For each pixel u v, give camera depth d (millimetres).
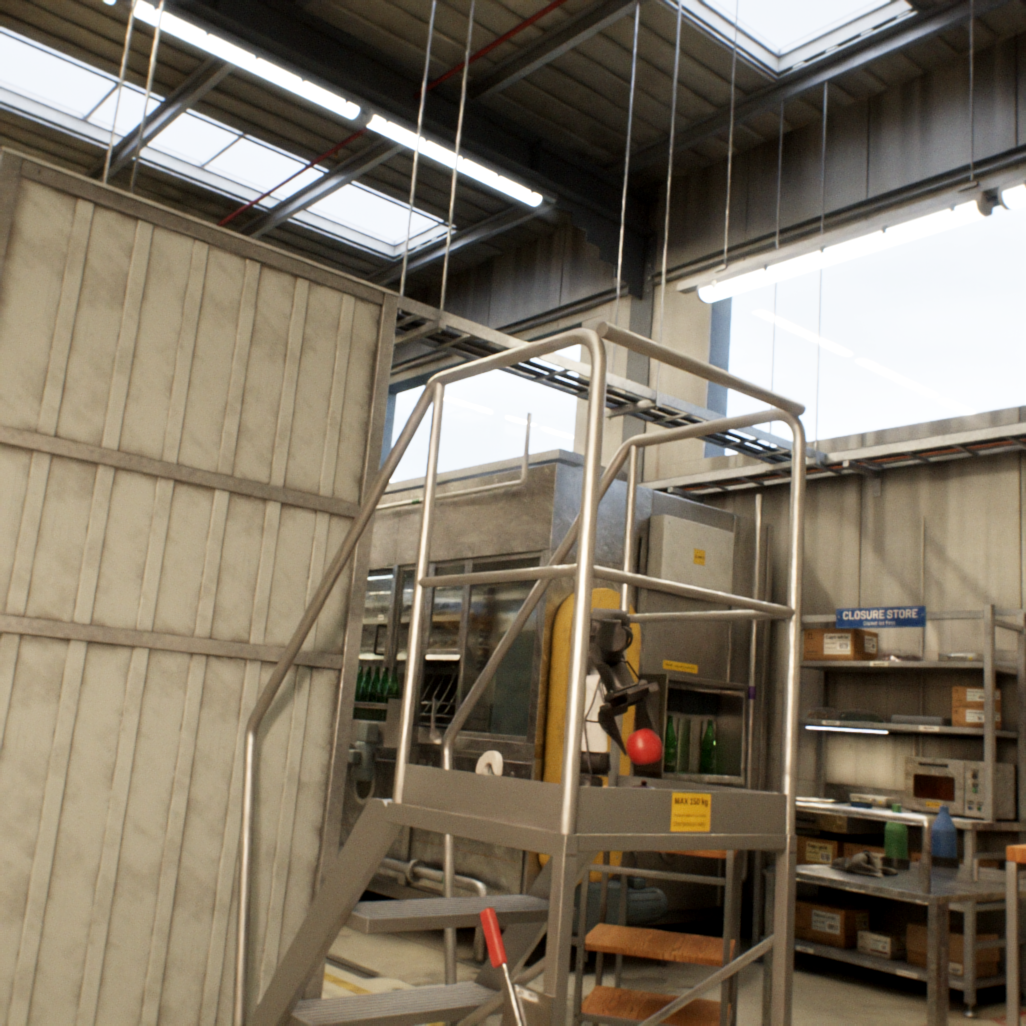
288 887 2951
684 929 6972
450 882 3042
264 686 2964
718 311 8239
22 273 2662
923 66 7110
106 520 2727
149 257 2875
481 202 9442
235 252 3028
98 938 2614
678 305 8439
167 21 6288
